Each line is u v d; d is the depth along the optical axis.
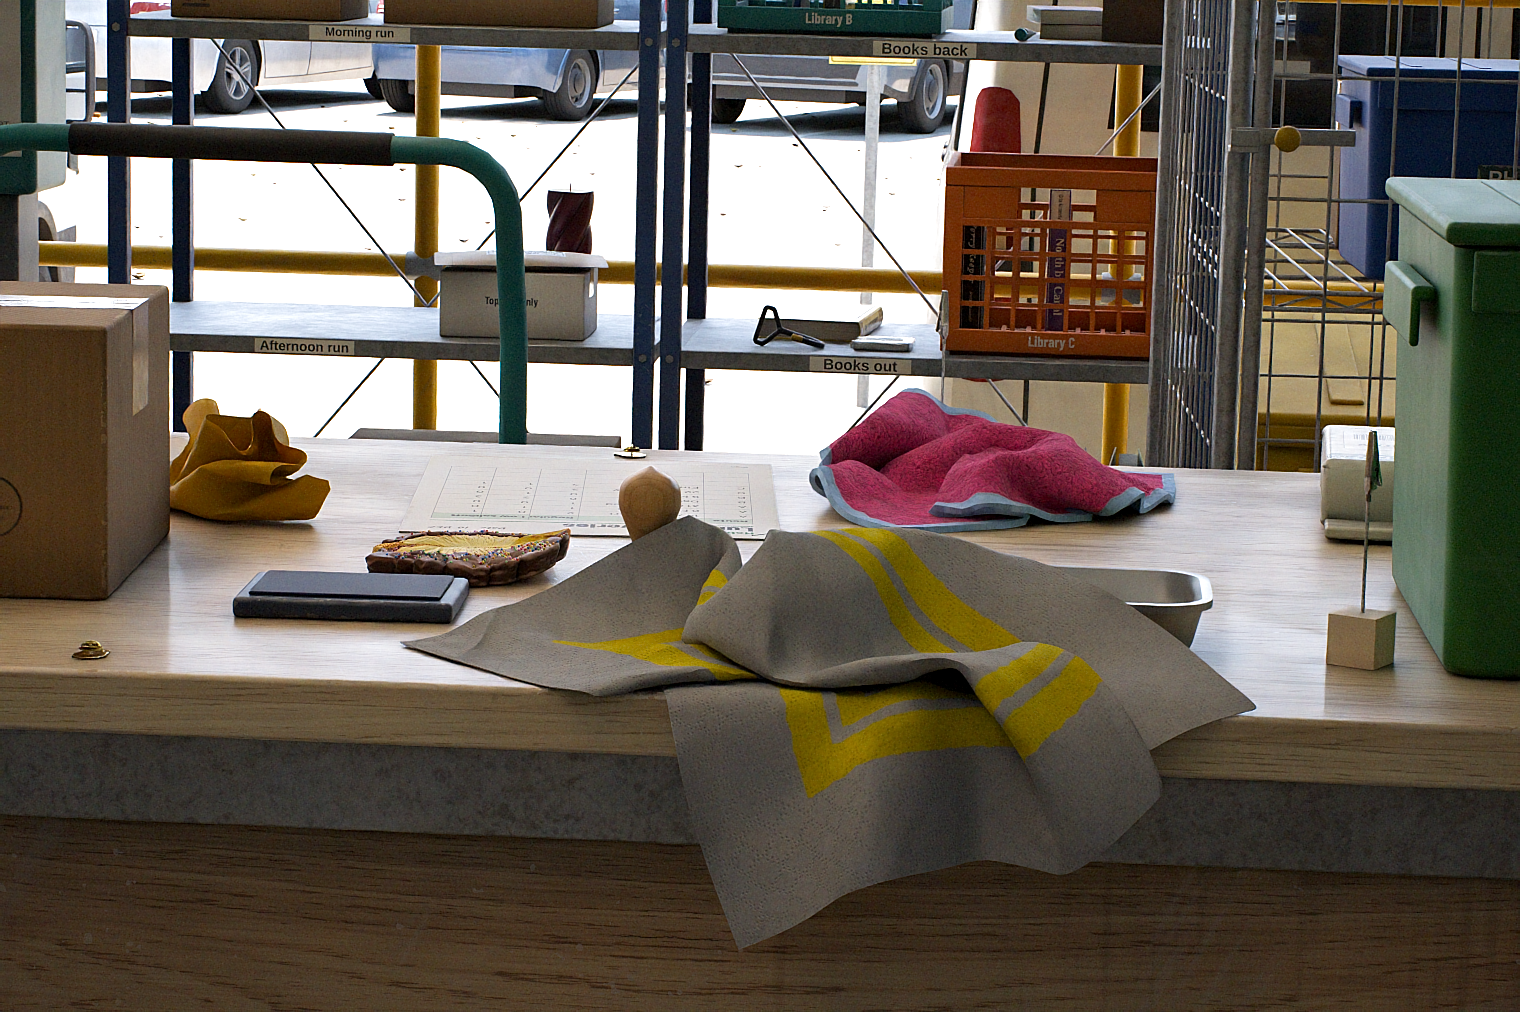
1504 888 1.764
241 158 3.634
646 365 5.570
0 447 1.888
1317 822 1.740
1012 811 1.711
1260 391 5.528
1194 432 4.065
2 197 5.917
